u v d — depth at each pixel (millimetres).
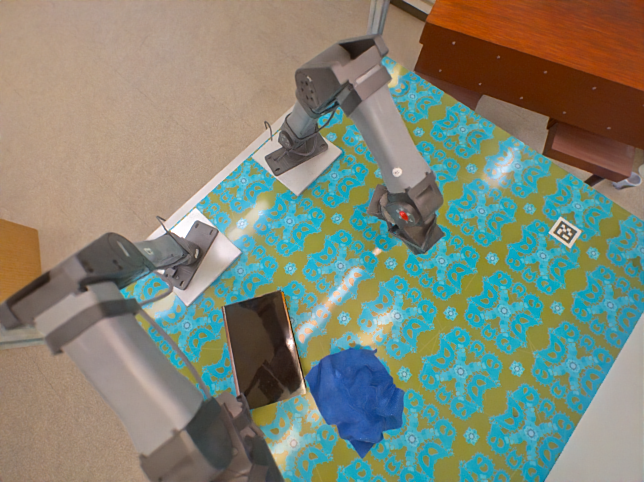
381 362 611
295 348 580
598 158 1052
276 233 704
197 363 623
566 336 613
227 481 280
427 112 792
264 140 787
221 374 615
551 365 598
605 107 848
